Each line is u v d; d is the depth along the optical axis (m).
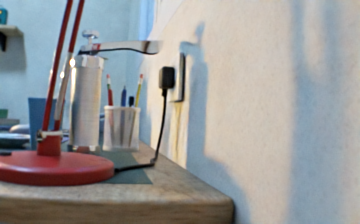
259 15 0.270
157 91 0.814
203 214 0.288
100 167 0.349
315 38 0.190
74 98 0.536
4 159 0.327
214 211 0.290
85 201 0.266
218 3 0.380
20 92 2.142
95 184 0.328
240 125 0.303
